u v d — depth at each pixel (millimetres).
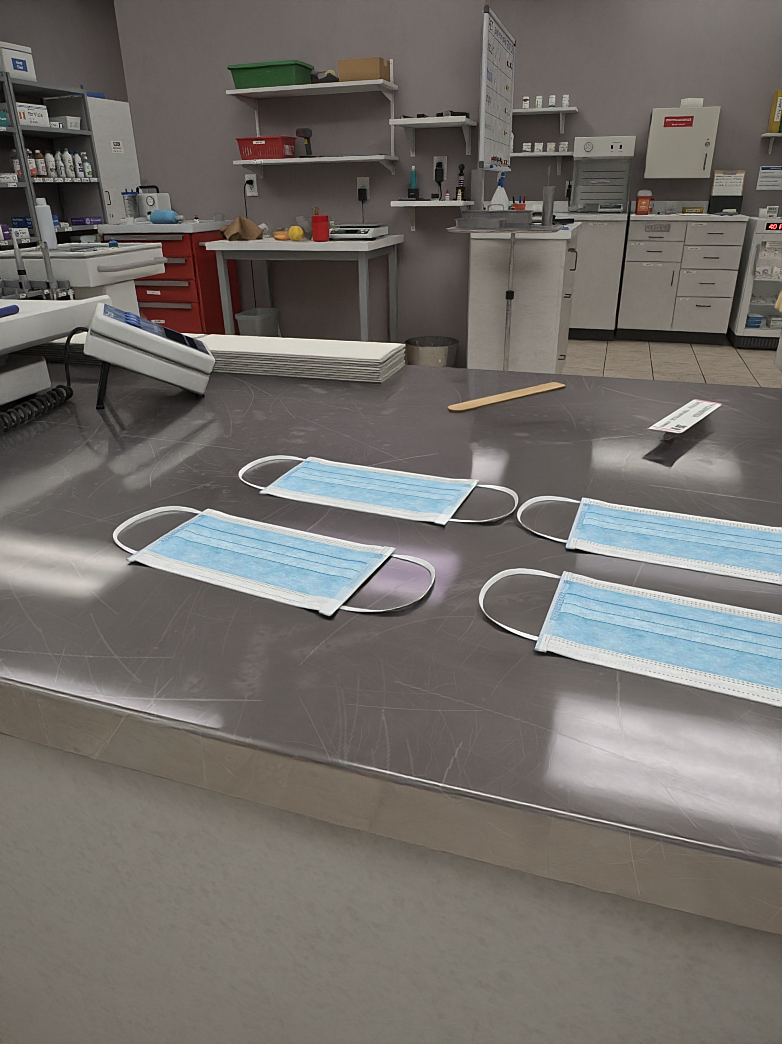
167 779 304
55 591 358
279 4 3441
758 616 325
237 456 535
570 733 259
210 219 4051
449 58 3321
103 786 323
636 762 245
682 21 4743
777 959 240
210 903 340
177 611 339
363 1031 349
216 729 264
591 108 5140
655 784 236
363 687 285
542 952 277
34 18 5009
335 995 342
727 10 4640
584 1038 295
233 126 3776
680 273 4965
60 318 687
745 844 213
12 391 665
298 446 554
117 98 5945
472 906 278
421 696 280
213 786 276
